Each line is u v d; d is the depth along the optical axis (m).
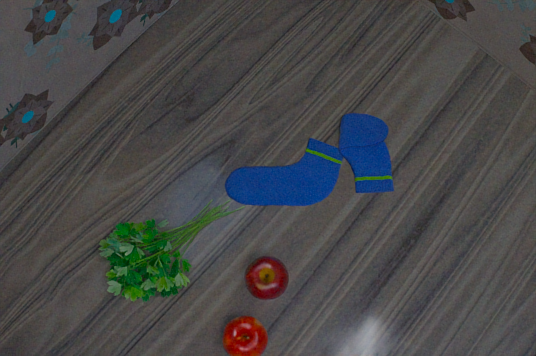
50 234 1.144
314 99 1.247
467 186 1.196
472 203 1.185
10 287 1.108
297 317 1.108
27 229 1.145
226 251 1.144
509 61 1.260
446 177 1.201
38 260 1.127
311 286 1.127
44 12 0.980
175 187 1.180
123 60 1.265
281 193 1.175
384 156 1.204
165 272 1.093
